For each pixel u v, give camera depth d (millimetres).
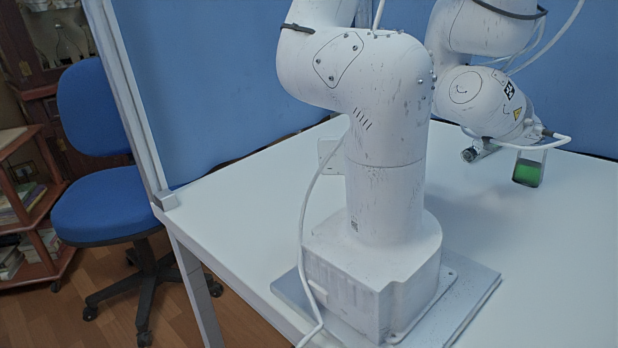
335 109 365
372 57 308
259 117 825
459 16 445
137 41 607
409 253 383
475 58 792
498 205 588
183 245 717
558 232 523
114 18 539
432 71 311
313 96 368
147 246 1547
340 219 443
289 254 531
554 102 709
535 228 534
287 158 792
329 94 347
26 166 2192
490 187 634
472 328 404
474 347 384
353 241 402
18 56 1731
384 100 309
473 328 404
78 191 1424
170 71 652
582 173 647
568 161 685
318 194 660
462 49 472
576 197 589
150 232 1306
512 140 516
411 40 309
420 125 330
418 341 380
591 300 422
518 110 478
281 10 784
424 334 386
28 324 1577
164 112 668
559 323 400
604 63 632
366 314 371
